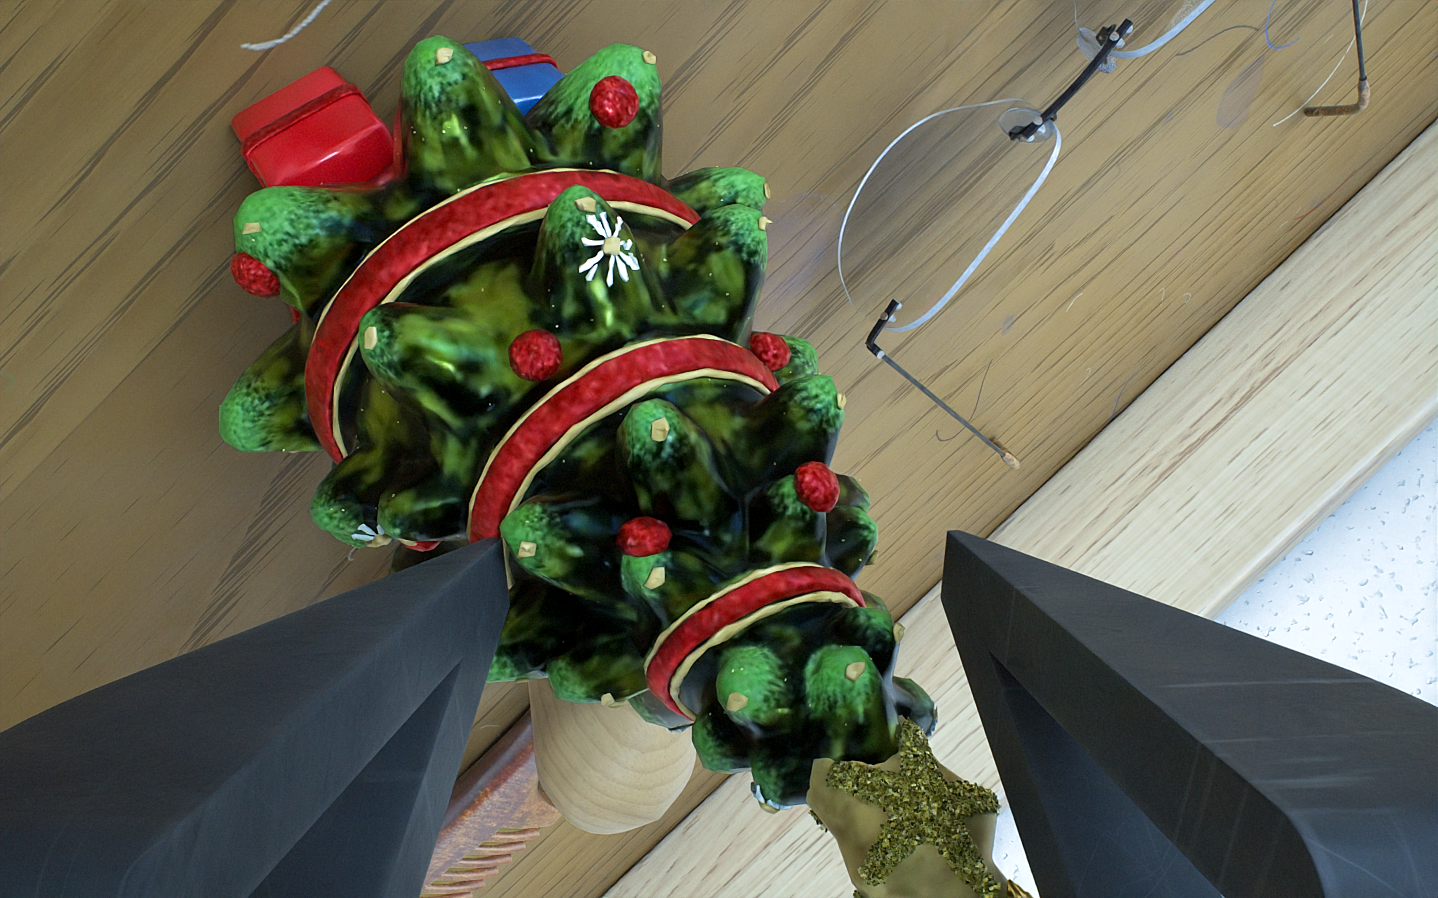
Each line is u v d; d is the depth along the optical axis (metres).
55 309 0.185
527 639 0.148
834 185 0.265
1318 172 0.388
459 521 0.155
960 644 0.140
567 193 0.147
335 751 0.096
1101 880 0.109
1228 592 0.381
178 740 0.084
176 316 0.197
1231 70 0.322
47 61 0.162
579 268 0.146
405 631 0.111
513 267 0.153
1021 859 0.393
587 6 0.202
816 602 0.139
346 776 0.099
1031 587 0.119
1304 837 0.071
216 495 0.225
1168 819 0.088
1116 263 0.353
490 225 0.154
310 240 0.153
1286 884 0.073
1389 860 0.069
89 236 0.181
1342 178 0.400
